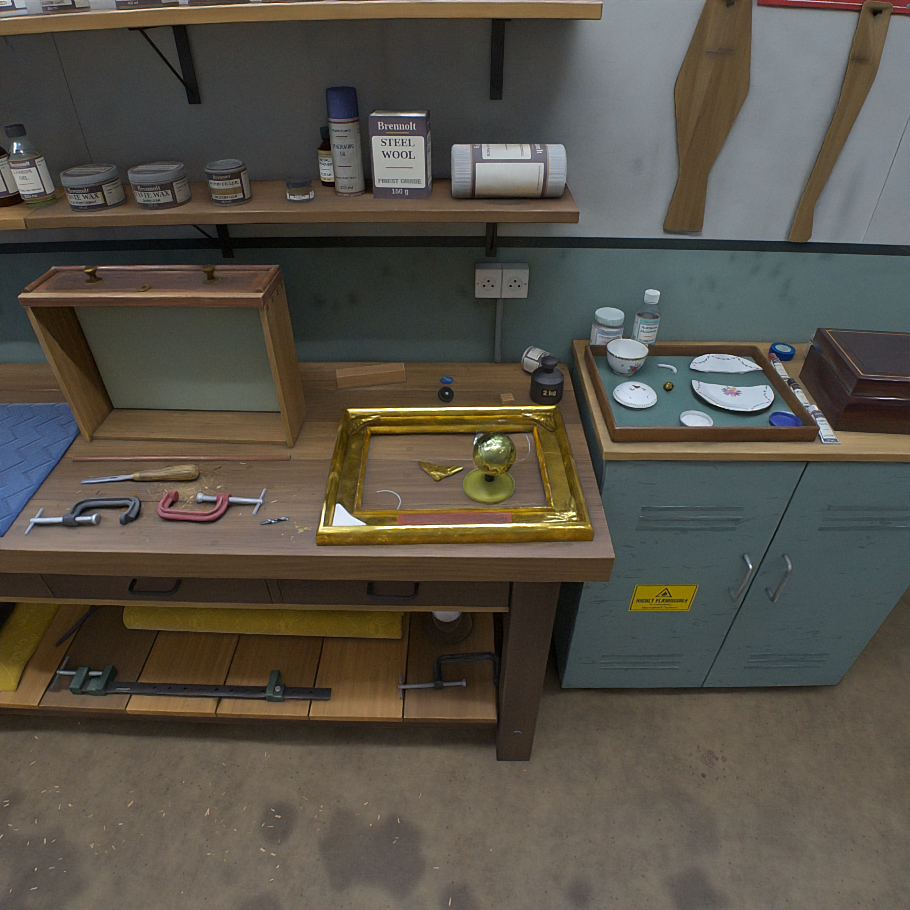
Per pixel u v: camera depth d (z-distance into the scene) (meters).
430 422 1.314
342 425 1.279
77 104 1.188
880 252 1.356
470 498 1.155
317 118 1.208
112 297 1.067
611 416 1.197
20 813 1.489
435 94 1.179
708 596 1.448
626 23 1.097
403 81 1.165
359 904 1.353
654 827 1.478
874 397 1.162
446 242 1.365
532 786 1.561
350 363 1.541
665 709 1.723
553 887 1.379
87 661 1.592
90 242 1.368
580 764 1.604
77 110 1.195
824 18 1.079
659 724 1.688
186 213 1.114
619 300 1.446
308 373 1.505
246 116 1.205
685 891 1.367
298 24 1.105
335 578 1.082
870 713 1.697
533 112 1.196
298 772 1.589
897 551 1.345
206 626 1.625
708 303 1.446
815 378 1.300
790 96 1.164
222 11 0.915
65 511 1.127
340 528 1.049
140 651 1.619
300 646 1.636
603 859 1.424
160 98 1.183
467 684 1.549
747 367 1.373
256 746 1.642
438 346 1.531
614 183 1.279
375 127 1.084
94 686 1.504
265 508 1.134
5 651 1.582
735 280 1.408
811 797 1.523
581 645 1.578
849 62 1.114
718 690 1.766
